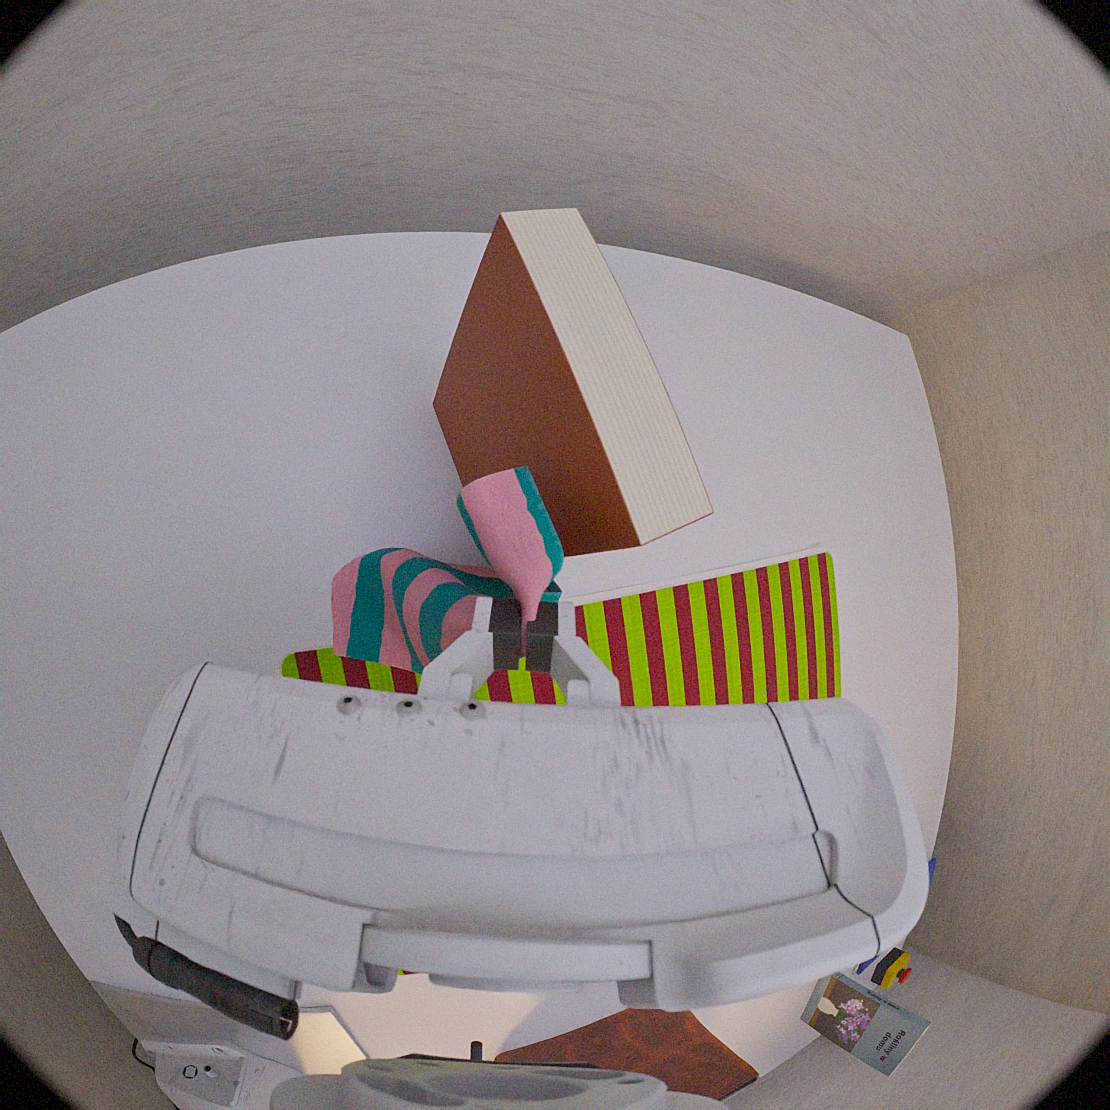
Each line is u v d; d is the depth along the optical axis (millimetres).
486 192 409
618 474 143
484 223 466
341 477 298
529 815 86
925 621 536
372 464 306
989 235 381
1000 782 578
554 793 90
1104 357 316
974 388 615
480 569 314
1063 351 400
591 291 145
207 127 197
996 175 250
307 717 97
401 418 315
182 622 252
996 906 482
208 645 258
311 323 293
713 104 284
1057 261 338
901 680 506
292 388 288
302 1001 238
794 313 472
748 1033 406
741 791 91
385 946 56
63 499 216
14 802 159
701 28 189
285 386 286
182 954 53
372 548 303
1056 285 363
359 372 305
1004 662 609
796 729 103
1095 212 182
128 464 240
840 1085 350
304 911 62
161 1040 145
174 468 255
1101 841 279
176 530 254
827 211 440
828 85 224
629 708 110
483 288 173
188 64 120
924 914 679
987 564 649
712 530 398
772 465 431
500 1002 300
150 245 300
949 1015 373
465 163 357
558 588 189
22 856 147
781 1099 381
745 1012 402
